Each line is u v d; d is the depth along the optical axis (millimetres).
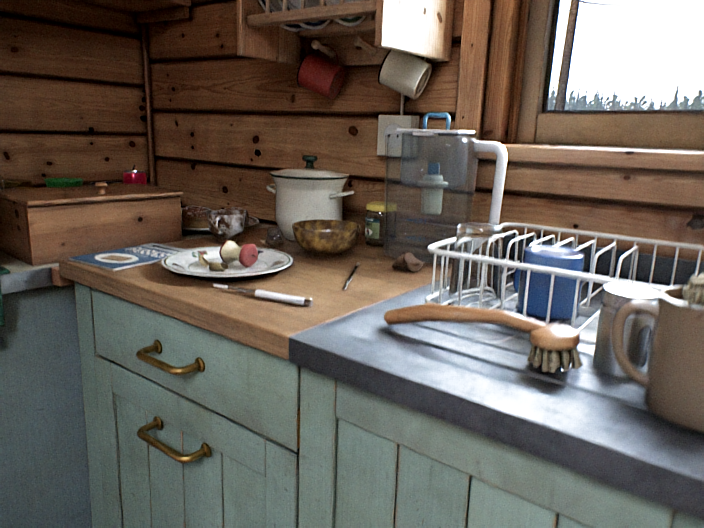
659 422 499
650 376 514
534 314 713
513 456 520
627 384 572
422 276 937
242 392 750
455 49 1105
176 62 1643
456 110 1111
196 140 1635
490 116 1085
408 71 1088
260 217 1522
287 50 1227
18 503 1053
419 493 600
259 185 1504
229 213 1194
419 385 546
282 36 1210
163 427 895
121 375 942
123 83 1675
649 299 559
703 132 925
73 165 1595
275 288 840
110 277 875
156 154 1764
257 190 1512
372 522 649
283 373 694
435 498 588
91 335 991
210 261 964
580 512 489
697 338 469
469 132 994
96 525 1099
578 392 550
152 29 1674
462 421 523
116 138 1679
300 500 713
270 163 1466
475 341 671
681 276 918
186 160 1705
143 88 1727
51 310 1037
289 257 961
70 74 1550
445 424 560
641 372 523
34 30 1465
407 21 978
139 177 1359
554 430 469
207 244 1127
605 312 582
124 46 1653
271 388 713
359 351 615
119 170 1702
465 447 550
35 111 1496
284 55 1223
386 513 633
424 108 1167
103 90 1626
